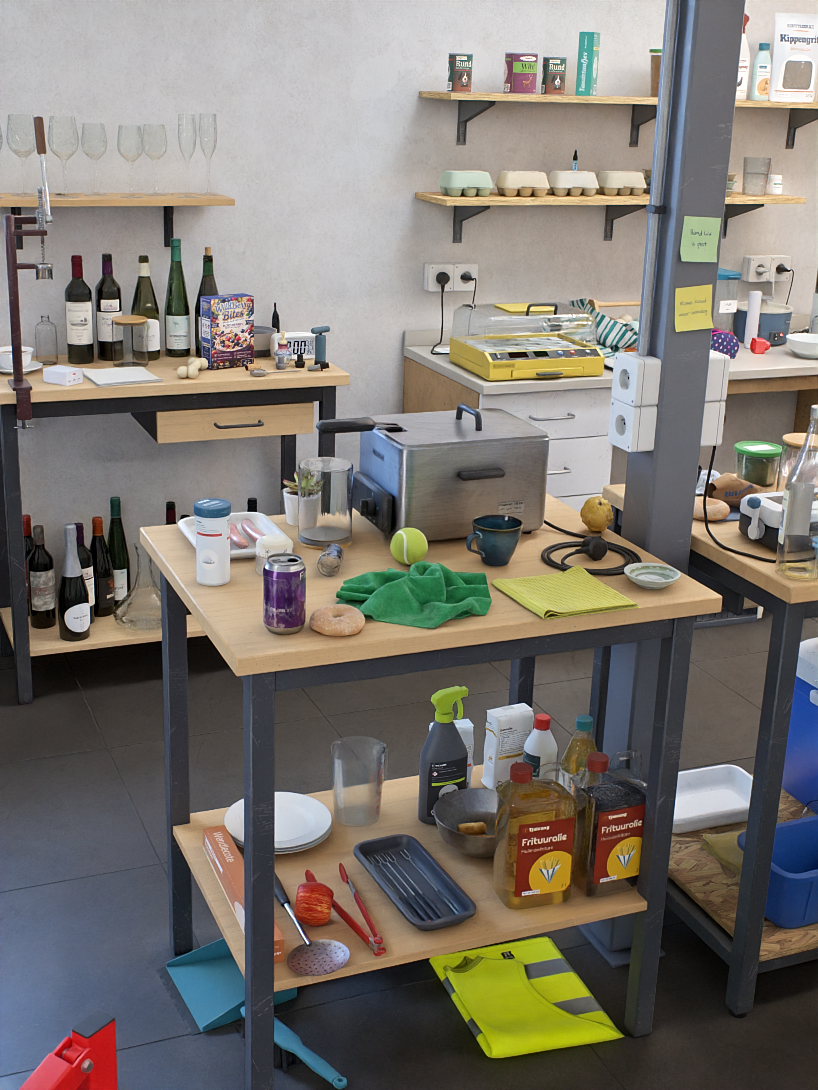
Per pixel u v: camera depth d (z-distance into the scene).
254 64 4.099
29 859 3.216
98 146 4.004
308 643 2.143
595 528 2.679
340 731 3.883
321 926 2.483
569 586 2.400
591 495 4.306
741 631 4.678
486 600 2.287
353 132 4.273
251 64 4.096
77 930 2.962
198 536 2.345
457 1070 2.586
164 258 4.172
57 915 3.011
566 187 4.403
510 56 4.213
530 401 4.123
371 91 4.255
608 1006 2.777
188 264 4.205
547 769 2.845
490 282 4.600
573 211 4.636
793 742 3.274
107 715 3.931
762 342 4.593
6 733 3.808
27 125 3.915
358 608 2.274
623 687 2.774
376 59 4.231
